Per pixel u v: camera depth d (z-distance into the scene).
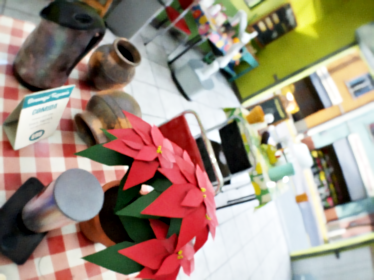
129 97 0.511
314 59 3.476
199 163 0.865
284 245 3.696
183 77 2.551
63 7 0.349
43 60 0.409
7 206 0.337
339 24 3.068
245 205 2.905
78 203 0.201
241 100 4.478
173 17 2.279
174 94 2.530
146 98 2.095
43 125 0.416
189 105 2.706
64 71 0.461
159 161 0.335
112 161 0.340
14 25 0.480
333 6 2.989
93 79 0.584
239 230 2.539
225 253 2.149
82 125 0.530
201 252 1.877
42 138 0.458
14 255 0.315
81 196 0.206
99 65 0.548
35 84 0.456
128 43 0.588
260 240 2.916
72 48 0.414
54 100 0.373
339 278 3.068
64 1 0.357
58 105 0.397
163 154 0.342
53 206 0.192
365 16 2.708
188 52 3.424
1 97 0.411
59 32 0.369
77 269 0.413
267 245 3.059
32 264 0.352
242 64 4.502
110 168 0.579
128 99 0.503
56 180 0.193
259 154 1.646
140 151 0.312
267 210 3.532
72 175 0.206
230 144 1.413
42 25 0.354
